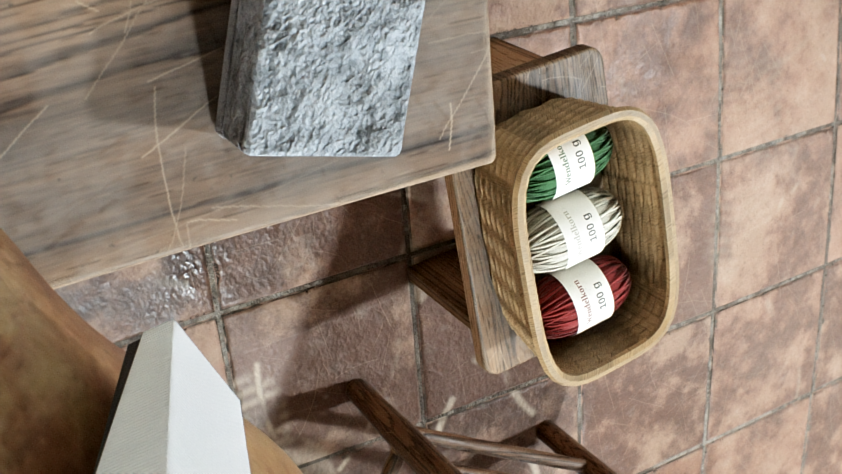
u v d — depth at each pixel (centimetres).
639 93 156.5
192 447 8.3
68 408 9.0
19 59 39.7
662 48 155.7
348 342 148.5
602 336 132.6
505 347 134.2
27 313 9.2
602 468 158.9
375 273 146.7
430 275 145.8
